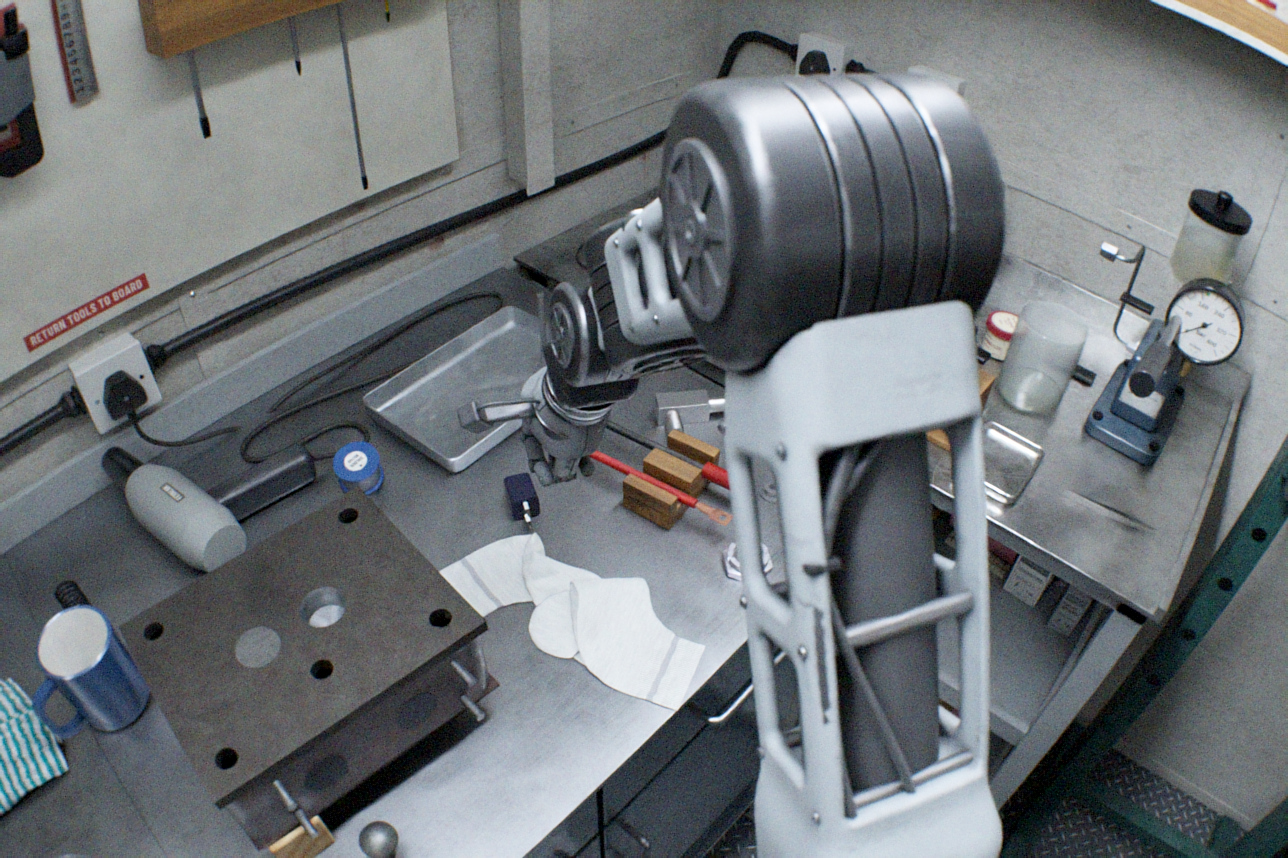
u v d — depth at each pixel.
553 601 0.808
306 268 1.035
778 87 0.255
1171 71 0.951
